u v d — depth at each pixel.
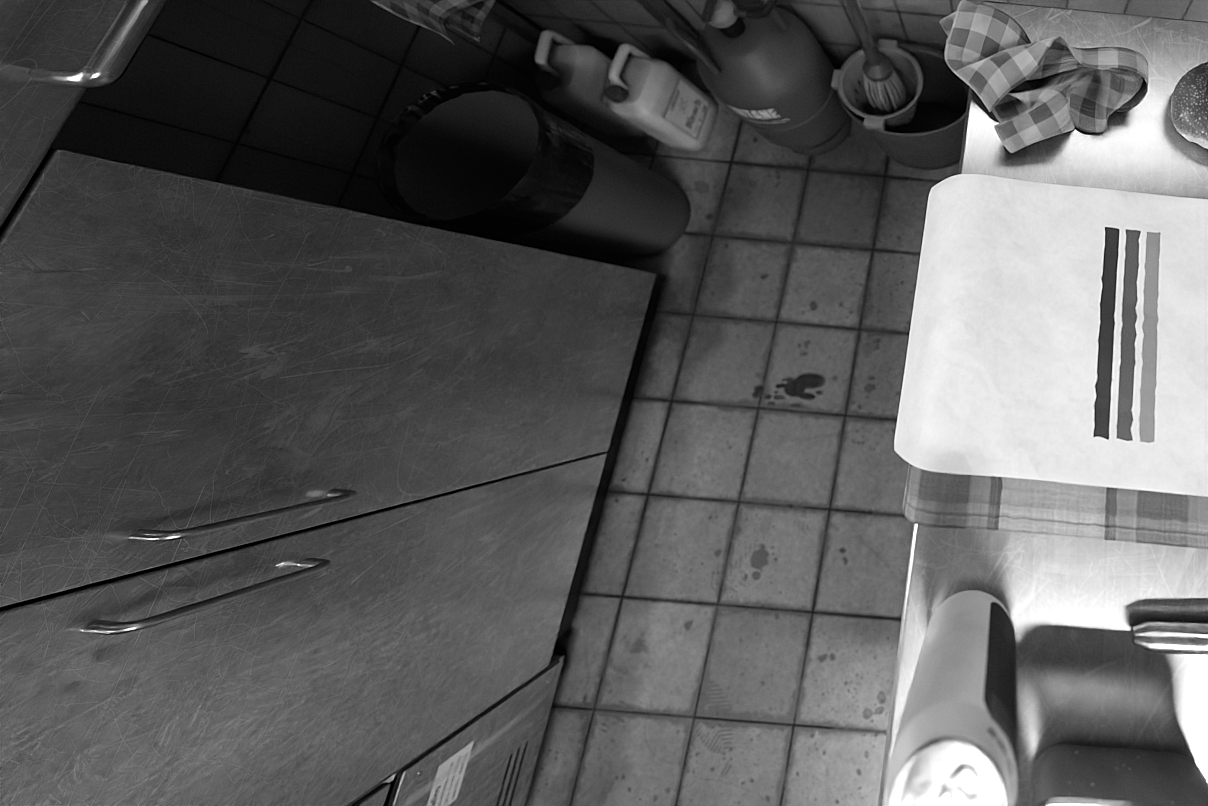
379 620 0.674
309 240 0.574
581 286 0.941
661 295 1.237
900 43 1.232
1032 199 0.376
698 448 1.154
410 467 0.693
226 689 0.542
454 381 0.739
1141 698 0.304
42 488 0.427
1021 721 0.299
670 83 1.173
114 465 0.461
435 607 0.741
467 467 0.768
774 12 0.944
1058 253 0.368
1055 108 0.348
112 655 0.469
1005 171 0.385
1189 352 0.352
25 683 0.428
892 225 1.301
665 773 1.004
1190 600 0.317
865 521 1.128
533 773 0.997
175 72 0.768
